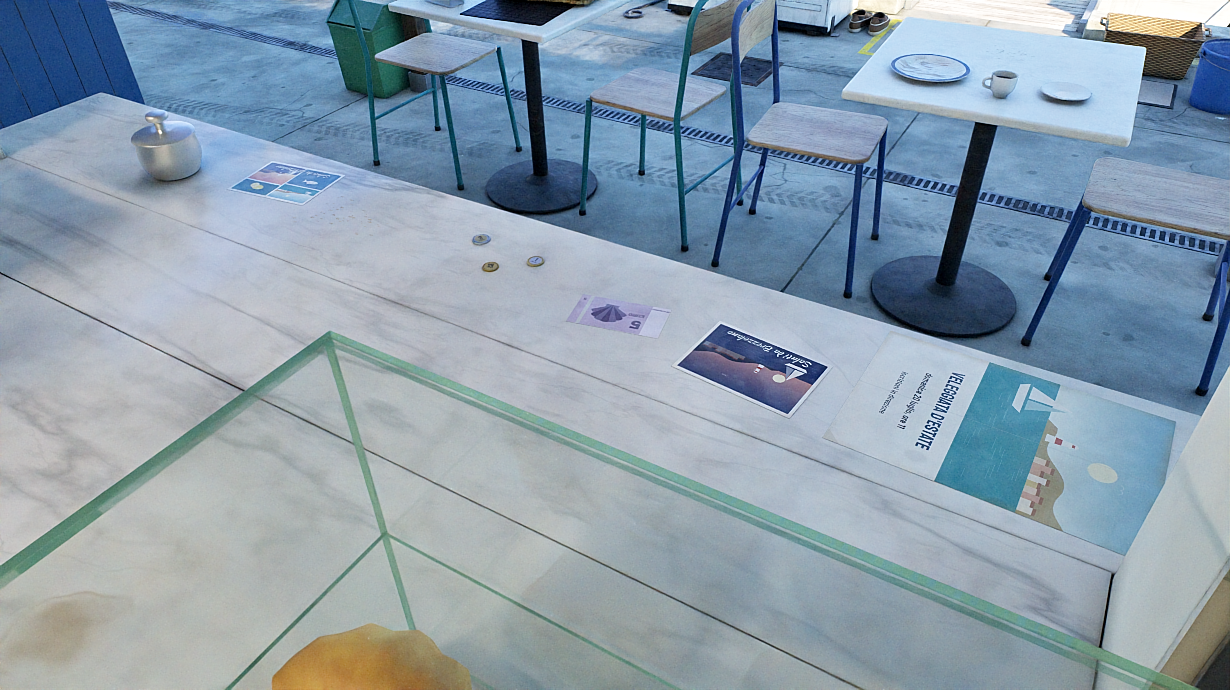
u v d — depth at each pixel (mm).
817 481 814
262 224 1233
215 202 1290
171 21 5152
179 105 4101
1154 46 4006
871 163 3440
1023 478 810
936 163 3426
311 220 1239
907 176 3341
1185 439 847
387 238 1193
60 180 1361
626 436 869
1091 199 2249
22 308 1078
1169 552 563
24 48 2458
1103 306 2634
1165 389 2325
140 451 869
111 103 1613
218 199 1297
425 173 3465
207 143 1460
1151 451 834
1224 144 3500
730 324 1015
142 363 983
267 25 5052
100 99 1631
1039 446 843
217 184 1337
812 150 2521
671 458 843
